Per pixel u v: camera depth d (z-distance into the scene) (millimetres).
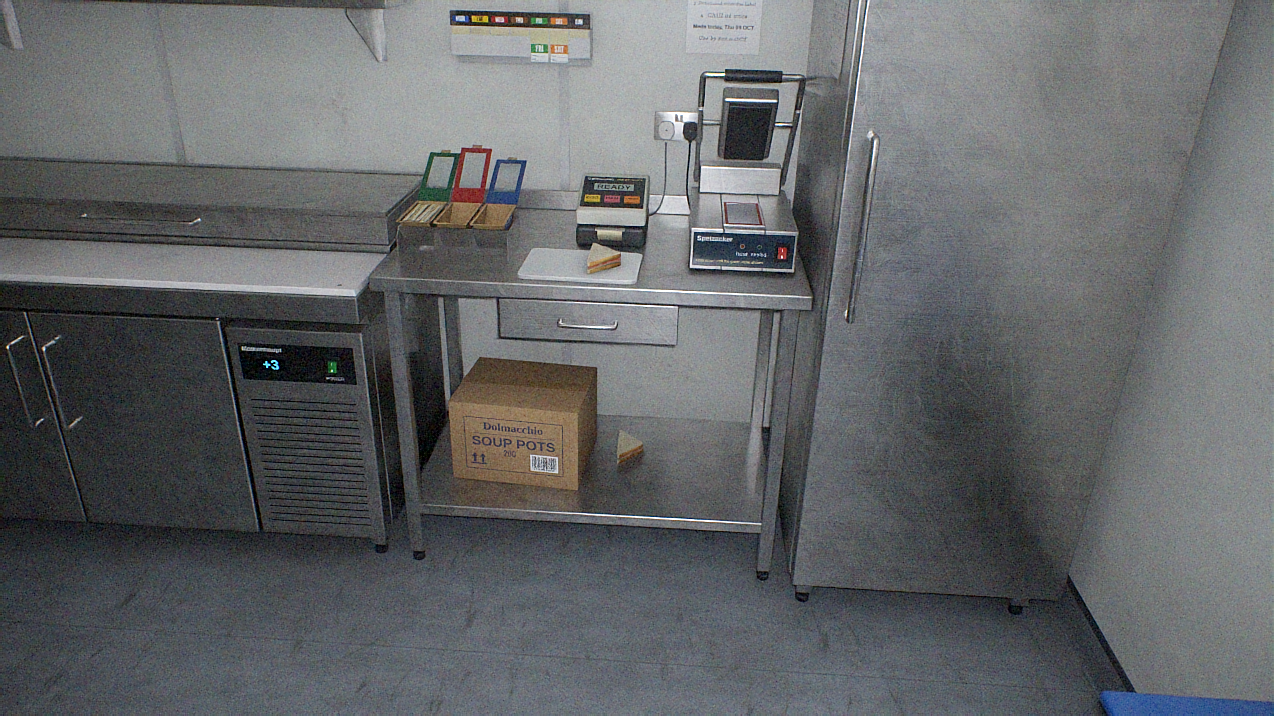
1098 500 2287
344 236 2434
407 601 2484
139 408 2384
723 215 2340
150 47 2696
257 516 2520
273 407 2362
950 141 1849
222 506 2506
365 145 2783
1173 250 1995
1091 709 2191
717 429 2974
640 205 2431
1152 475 2038
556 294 2215
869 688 2236
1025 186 1878
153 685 2194
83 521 2562
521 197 2770
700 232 2252
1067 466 2159
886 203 1913
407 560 2642
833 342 2059
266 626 2384
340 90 2715
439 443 2856
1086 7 1724
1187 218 1946
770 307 2194
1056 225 1910
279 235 2445
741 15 2549
